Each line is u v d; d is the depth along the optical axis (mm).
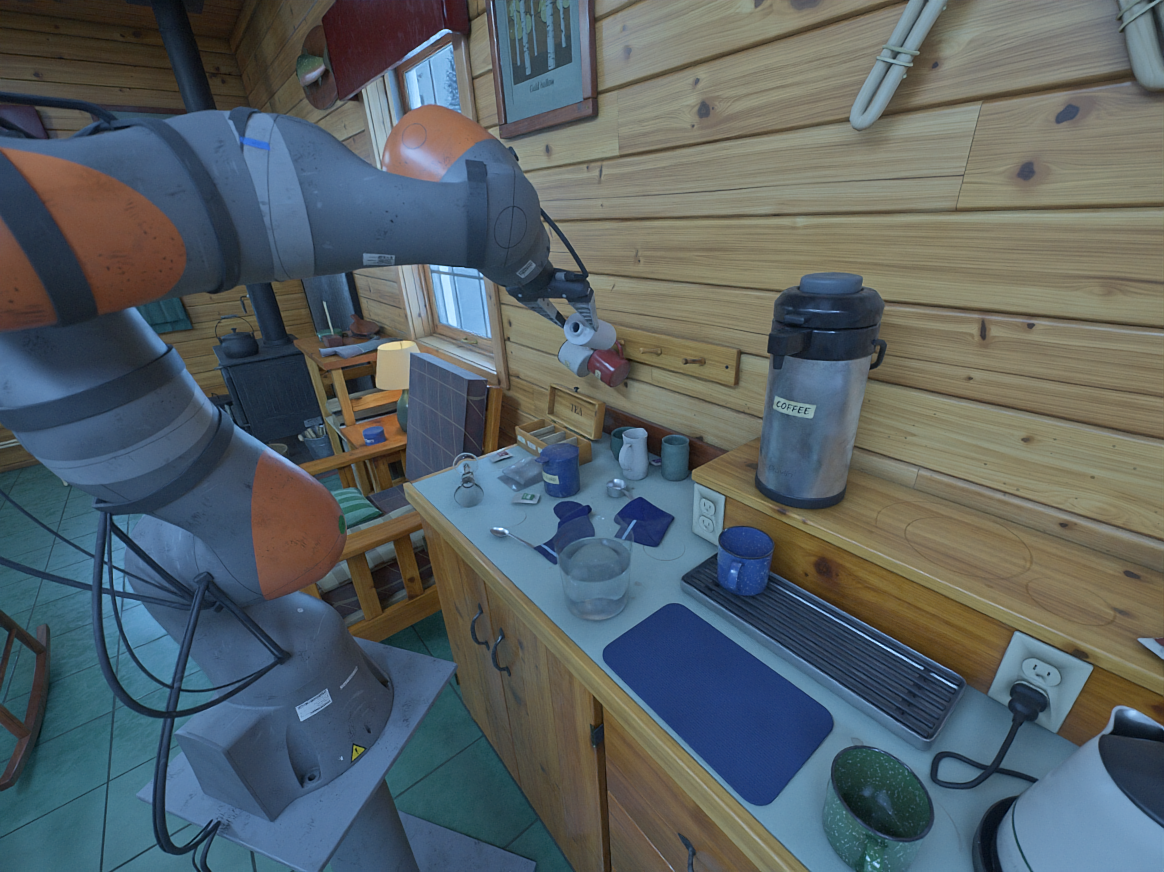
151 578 564
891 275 770
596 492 1155
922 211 717
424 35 1427
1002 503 748
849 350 680
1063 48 565
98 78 3239
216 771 645
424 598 1743
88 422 413
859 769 528
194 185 360
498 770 1471
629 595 843
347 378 3027
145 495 473
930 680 646
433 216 459
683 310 1110
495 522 1061
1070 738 586
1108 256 587
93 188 319
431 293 2424
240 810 683
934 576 646
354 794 695
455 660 1458
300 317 4379
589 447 1275
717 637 748
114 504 476
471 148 489
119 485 456
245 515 541
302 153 407
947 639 663
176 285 382
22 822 1401
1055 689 577
